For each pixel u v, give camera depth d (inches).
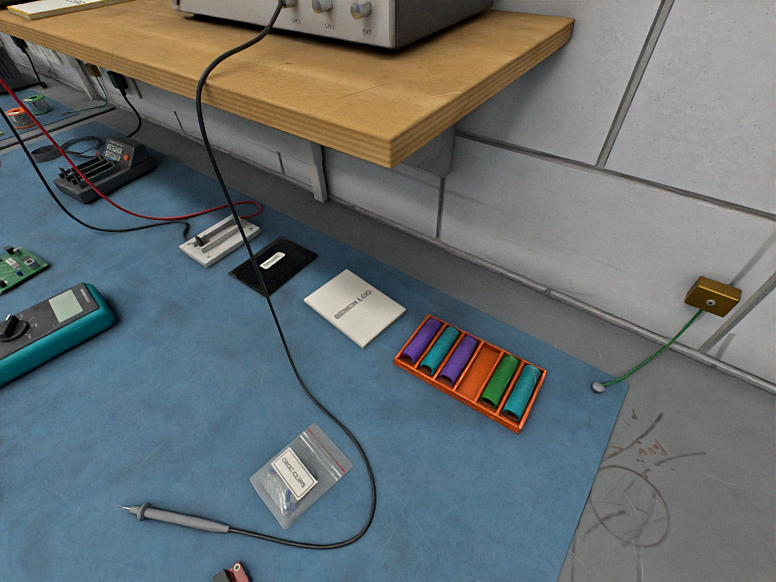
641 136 15.38
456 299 22.63
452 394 18.15
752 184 14.15
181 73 11.81
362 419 17.78
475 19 14.79
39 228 29.33
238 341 21.17
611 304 20.92
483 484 15.67
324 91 10.23
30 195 32.72
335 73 11.18
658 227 17.05
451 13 12.92
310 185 31.74
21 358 19.52
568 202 18.92
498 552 14.07
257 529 14.89
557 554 13.95
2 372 19.20
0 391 19.61
